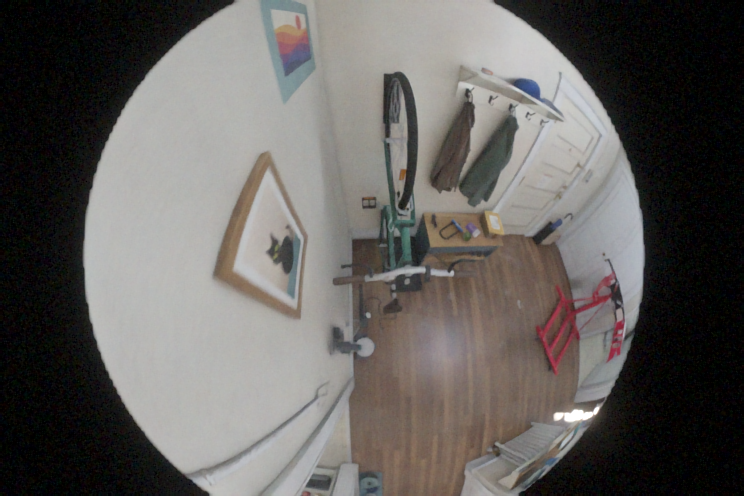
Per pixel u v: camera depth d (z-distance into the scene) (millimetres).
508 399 1302
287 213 408
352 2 295
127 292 60
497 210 1732
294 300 431
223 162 192
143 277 82
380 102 885
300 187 533
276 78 276
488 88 676
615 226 754
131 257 68
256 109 242
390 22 417
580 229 1529
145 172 73
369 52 595
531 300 1790
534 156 1021
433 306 1876
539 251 2086
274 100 298
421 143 1147
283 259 384
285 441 253
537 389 1257
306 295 567
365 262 2122
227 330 199
